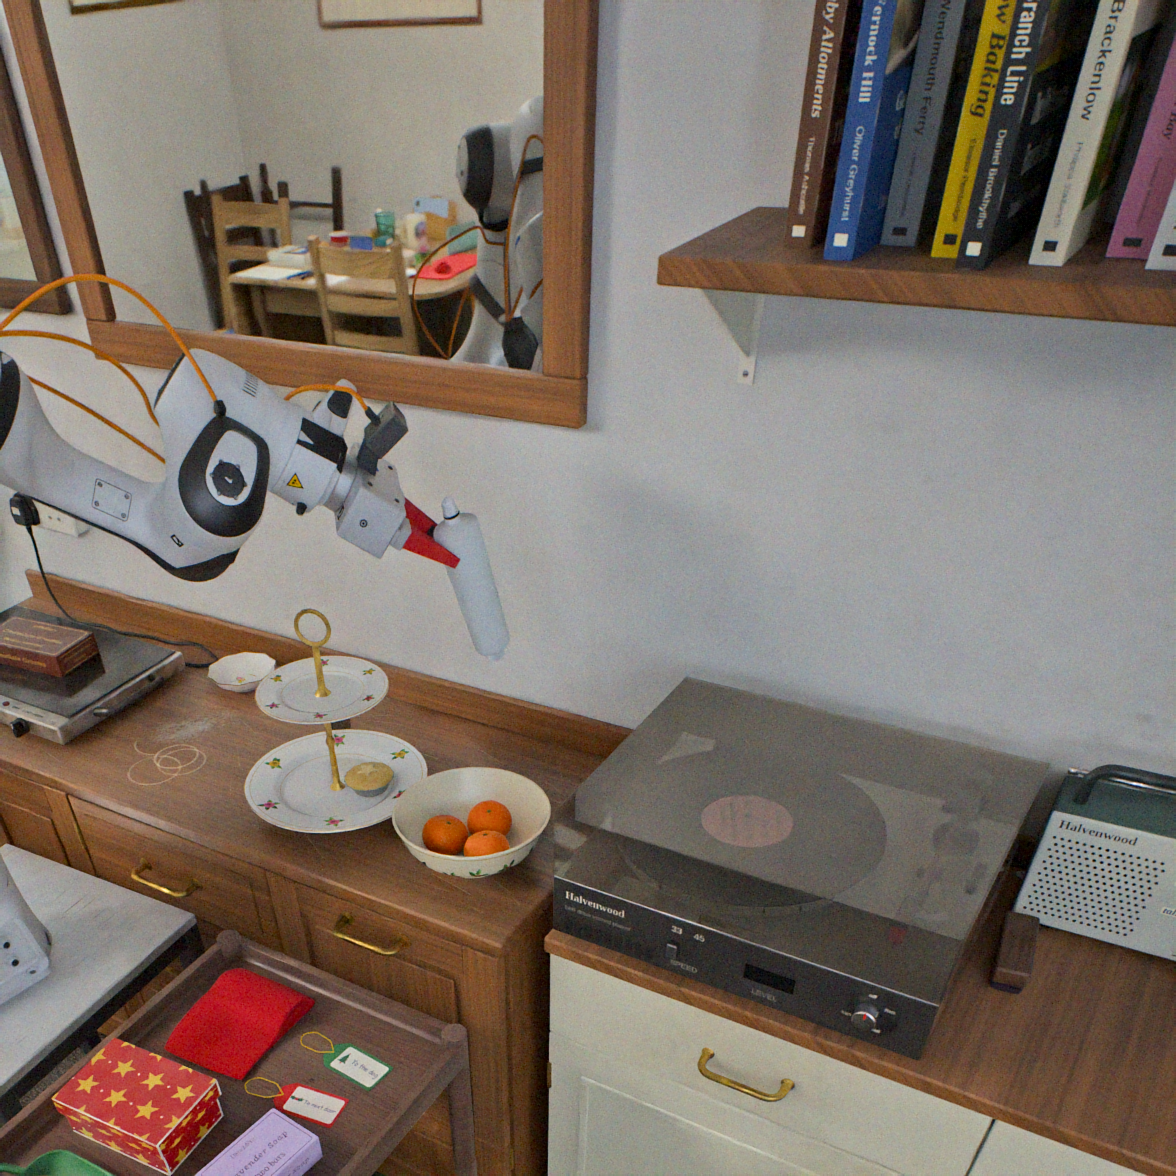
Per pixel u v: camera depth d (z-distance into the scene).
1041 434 1.024
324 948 1.461
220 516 1.057
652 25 0.986
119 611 1.877
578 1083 1.418
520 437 1.309
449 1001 1.381
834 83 0.816
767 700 1.354
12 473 1.014
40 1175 1.152
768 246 0.907
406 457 1.412
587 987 1.285
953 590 1.154
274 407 1.078
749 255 0.888
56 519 1.816
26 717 1.606
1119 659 1.110
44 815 1.659
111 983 1.403
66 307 1.544
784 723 1.361
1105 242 0.854
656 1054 1.295
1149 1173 1.001
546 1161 1.709
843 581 1.210
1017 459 1.047
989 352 1.005
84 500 1.099
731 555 1.261
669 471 1.237
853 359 1.068
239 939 1.379
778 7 0.931
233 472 1.050
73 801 1.570
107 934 1.473
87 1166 1.146
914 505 1.122
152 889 1.603
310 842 1.408
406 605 1.569
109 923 1.489
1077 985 1.153
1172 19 0.814
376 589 1.580
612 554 1.341
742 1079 1.240
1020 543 1.091
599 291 1.155
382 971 1.420
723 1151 1.344
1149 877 1.111
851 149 0.811
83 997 1.387
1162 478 0.995
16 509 1.813
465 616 1.279
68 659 1.677
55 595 1.946
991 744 1.237
